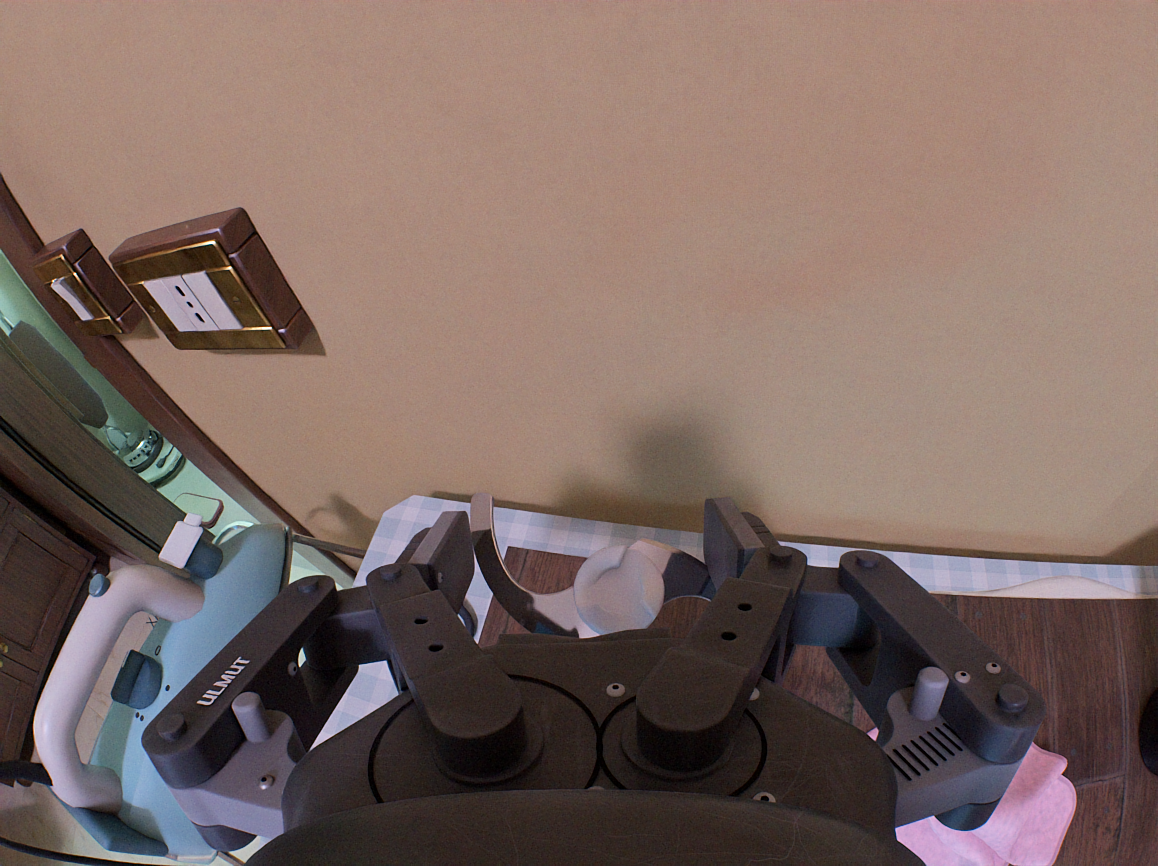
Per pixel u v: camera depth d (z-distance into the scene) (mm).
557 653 84
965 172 147
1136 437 209
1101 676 229
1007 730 52
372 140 192
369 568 370
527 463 379
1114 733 202
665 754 57
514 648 86
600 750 62
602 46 148
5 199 226
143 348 370
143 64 160
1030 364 202
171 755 55
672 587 147
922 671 67
